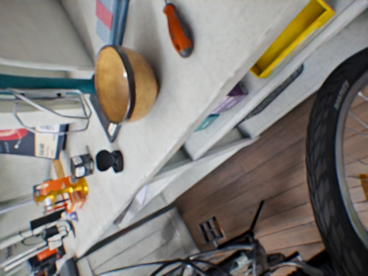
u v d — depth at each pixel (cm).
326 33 39.6
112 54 33.1
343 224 33.1
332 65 74.2
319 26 39.4
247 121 102.4
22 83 38.6
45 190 85.3
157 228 161.5
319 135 37.5
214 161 123.5
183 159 75.0
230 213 135.8
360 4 36.9
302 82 81.7
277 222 112.4
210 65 26.3
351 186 85.6
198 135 69.1
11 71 60.3
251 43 22.0
